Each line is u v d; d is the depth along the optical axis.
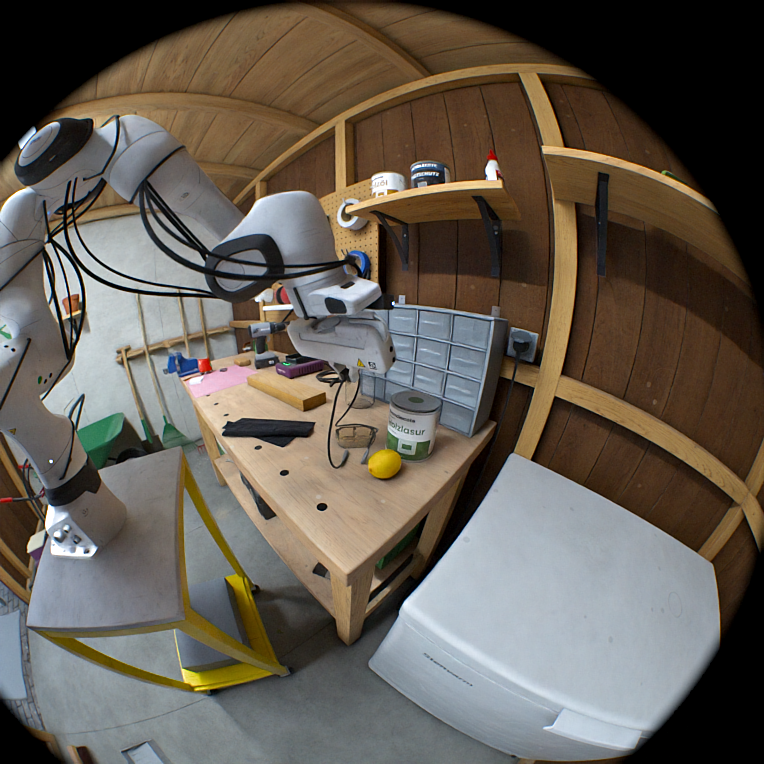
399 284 0.772
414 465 0.491
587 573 0.239
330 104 0.408
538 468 0.499
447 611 0.256
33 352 0.146
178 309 1.640
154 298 1.451
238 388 0.909
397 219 0.553
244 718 0.453
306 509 0.394
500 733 0.194
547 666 0.142
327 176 0.727
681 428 0.209
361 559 0.312
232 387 0.923
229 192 1.217
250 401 0.790
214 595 0.697
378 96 0.306
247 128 0.518
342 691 0.606
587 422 0.465
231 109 0.316
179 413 2.003
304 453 0.533
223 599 0.689
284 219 0.209
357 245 0.737
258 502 1.054
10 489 0.658
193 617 0.252
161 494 0.414
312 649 0.773
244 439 0.584
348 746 0.382
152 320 1.520
